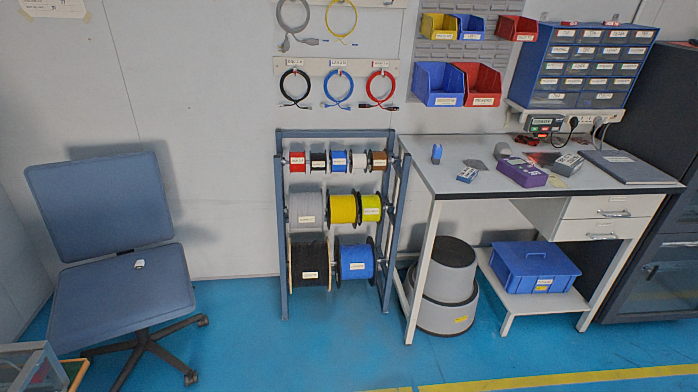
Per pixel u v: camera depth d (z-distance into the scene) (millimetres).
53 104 1550
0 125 1569
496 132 1876
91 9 1393
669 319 1946
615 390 1691
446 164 1529
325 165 1602
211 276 2139
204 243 2011
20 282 1795
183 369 1587
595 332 1960
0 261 1681
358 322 1935
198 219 1926
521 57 1661
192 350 1756
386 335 1875
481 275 2285
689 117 1458
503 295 1908
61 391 849
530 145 1744
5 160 1647
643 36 1530
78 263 1977
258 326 1886
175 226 1931
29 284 1853
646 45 1551
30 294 1858
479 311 2039
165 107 1609
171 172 1770
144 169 1522
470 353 1811
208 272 2120
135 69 1516
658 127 1576
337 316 1962
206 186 1832
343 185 1928
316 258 1836
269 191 1891
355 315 1973
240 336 1832
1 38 1409
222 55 1528
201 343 1790
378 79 1659
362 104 1633
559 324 1992
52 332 1287
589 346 1883
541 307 1852
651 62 1602
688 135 1463
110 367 1670
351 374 1687
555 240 1536
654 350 1886
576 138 1838
